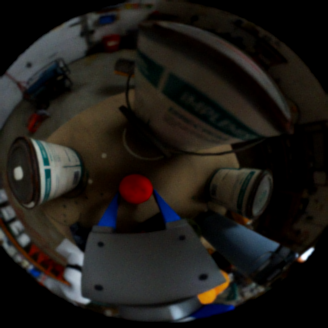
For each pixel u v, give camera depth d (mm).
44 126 694
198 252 53
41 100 524
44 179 68
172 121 72
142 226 130
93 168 180
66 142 166
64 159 115
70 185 131
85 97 805
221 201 171
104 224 92
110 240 63
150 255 53
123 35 554
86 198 174
